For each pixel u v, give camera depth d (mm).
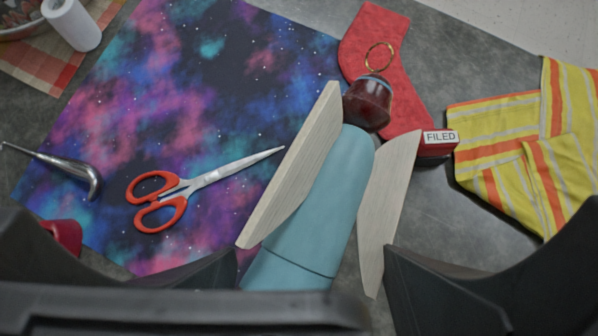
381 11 477
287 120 438
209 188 414
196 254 393
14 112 438
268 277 136
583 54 1344
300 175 138
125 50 463
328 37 471
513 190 408
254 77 453
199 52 463
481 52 472
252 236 127
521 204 400
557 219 398
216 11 481
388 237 146
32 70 455
